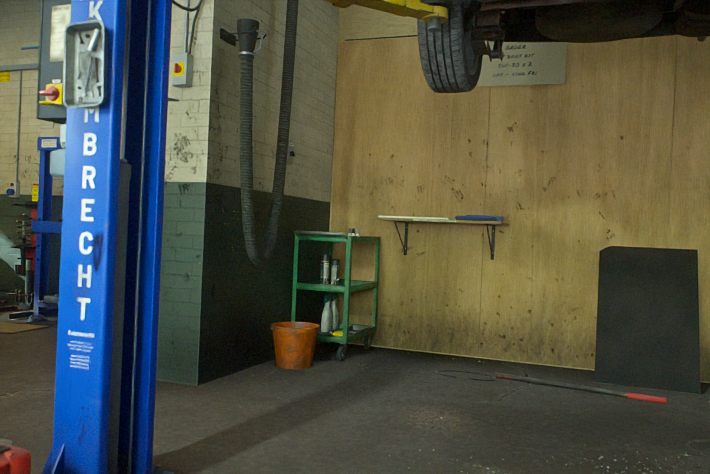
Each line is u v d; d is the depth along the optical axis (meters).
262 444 2.582
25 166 6.265
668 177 4.244
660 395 3.752
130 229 2.143
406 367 4.233
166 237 3.567
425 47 2.797
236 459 2.400
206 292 3.528
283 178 3.982
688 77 4.209
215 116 3.537
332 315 4.863
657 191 4.267
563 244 4.473
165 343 3.561
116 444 2.007
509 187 4.608
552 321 4.493
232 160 3.720
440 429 2.891
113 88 1.863
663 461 2.591
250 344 4.011
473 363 4.472
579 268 4.434
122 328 2.011
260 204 4.053
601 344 4.100
